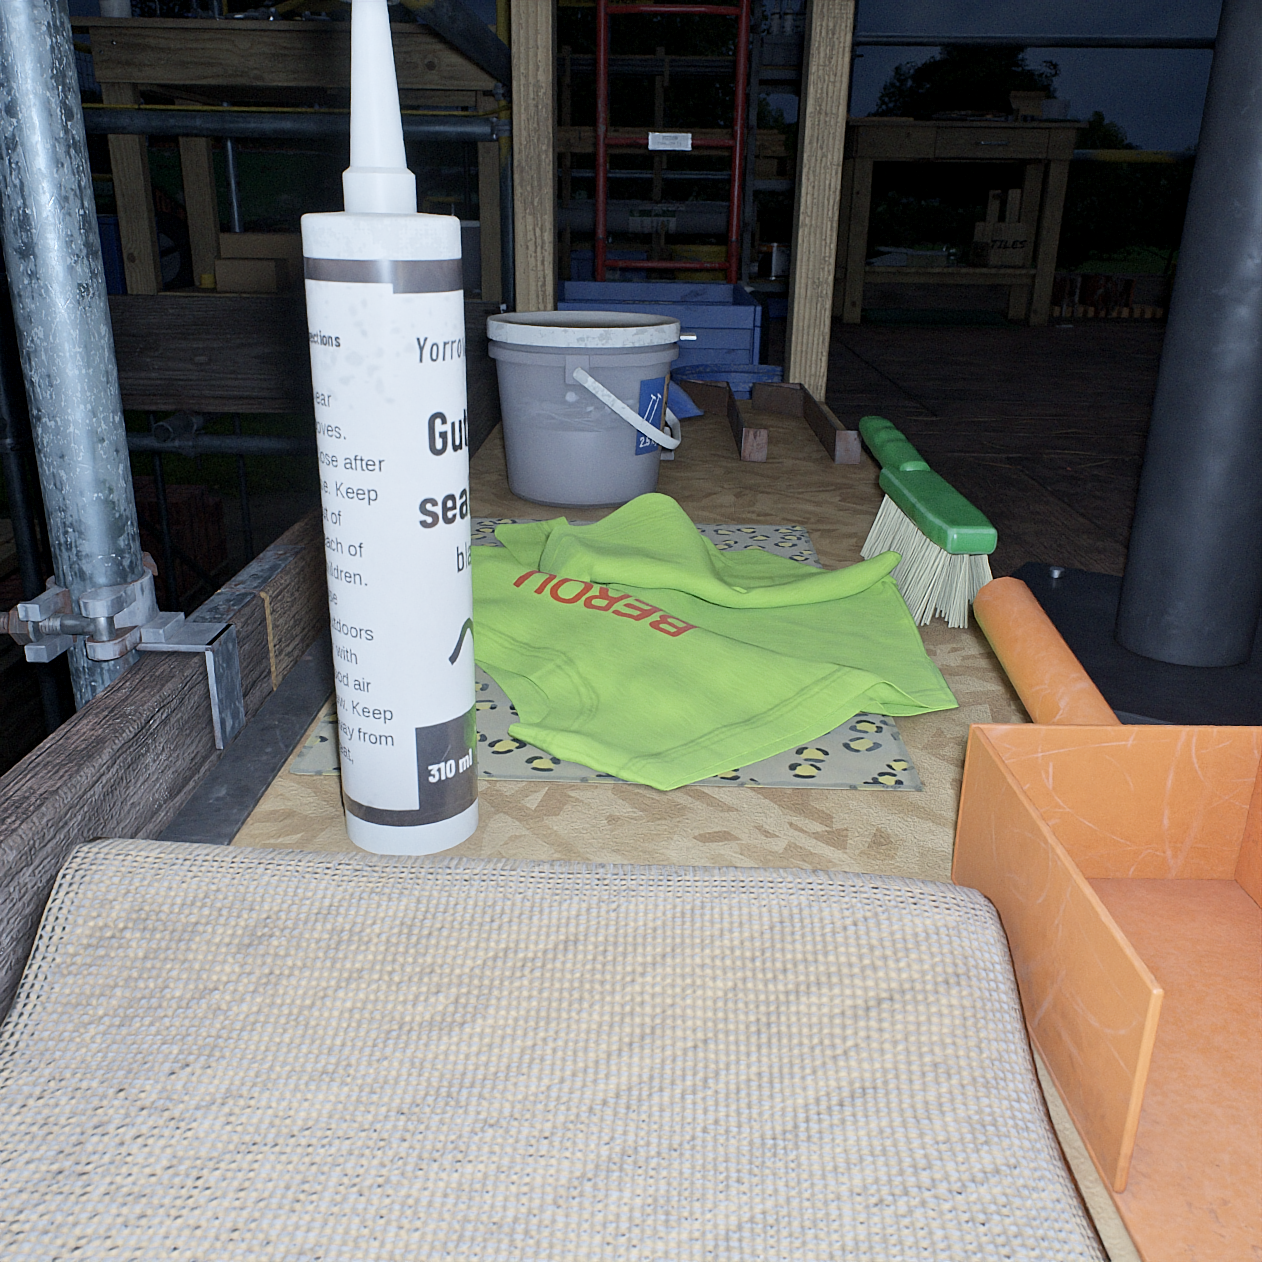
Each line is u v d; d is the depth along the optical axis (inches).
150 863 13.69
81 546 26.35
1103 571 60.73
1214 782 15.70
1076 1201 10.82
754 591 26.22
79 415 25.46
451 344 14.72
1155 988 10.24
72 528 26.20
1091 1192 11.15
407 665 15.63
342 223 13.76
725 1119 11.47
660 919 13.21
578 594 24.98
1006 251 185.58
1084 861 16.09
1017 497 76.08
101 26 103.19
